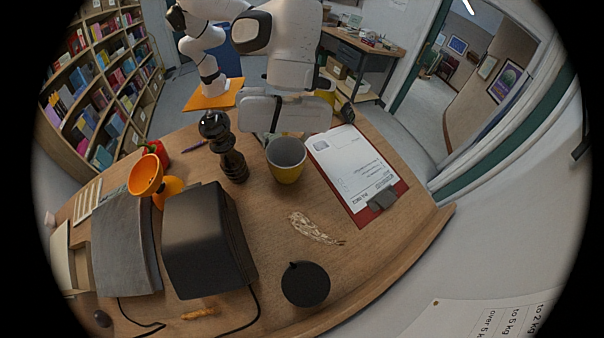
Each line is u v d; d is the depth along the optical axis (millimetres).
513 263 61
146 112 1541
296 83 244
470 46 2755
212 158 413
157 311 159
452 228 291
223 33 538
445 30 3232
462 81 3737
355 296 243
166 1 1186
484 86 1248
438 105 2863
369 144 512
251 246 310
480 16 1348
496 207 182
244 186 384
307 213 369
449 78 4027
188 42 467
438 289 147
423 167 1707
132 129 1086
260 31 189
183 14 236
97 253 122
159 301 177
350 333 165
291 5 161
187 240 180
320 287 210
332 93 497
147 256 204
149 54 1388
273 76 238
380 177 446
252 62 2658
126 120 977
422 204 417
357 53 1456
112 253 151
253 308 235
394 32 1454
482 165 872
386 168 467
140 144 274
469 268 131
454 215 346
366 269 308
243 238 294
